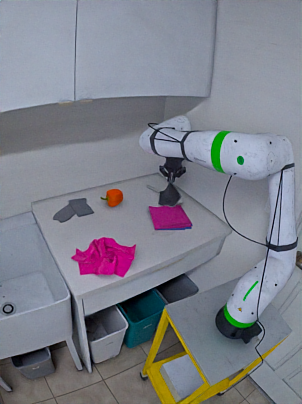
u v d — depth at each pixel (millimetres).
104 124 1269
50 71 708
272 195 718
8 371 1277
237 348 706
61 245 1031
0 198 1183
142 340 1516
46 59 679
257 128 905
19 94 699
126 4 679
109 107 1231
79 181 1371
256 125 905
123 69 821
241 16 743
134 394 1234
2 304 1144
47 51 665
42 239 1139
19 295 1209
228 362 664
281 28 615
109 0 646
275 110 799
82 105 1157
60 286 1004
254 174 579
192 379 1049
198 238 1098
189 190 1397
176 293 1695
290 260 711
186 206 1306
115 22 705
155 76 894
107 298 969
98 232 1111
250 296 642
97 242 981
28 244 1251
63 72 730
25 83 689
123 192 1394
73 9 618
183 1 750
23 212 1290
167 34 813
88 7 634
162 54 854
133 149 1438
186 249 1039
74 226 1137
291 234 698
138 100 1287
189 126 973
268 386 1093
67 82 755
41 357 1408
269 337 722
